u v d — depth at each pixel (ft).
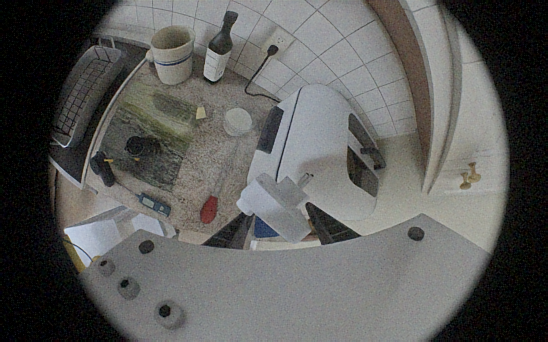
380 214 1.556
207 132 1.243
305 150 0.787
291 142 0.863
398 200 1.386
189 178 1.116
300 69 1.228
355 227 1.823
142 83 0.764
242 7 0.577
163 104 0.945
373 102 1.286
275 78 1.449
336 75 1.154
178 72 0.867
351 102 1.452
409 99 0.944
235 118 1.293
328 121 0.808
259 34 0.873
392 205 1.443
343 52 0.859
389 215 1.428
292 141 0.861
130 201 0.720
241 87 1.480
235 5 0.550
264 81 1.536
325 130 0.792
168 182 0.981
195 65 1.124
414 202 1.162
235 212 1.357
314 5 0.499
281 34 0.837
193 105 1.142
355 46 0.746
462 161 0.254
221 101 1.334
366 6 0.355
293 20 0.681
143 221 1.953
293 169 0.777
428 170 0.609
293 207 0.369
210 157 1.253
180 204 1.038
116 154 0.640
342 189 0.795
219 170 1.299
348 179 0.813
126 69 0.569
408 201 1.246
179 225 1.001
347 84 1.213
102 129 0.506
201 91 1.195
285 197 0.397
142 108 0.803
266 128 1.020
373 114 1.474
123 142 0.691
